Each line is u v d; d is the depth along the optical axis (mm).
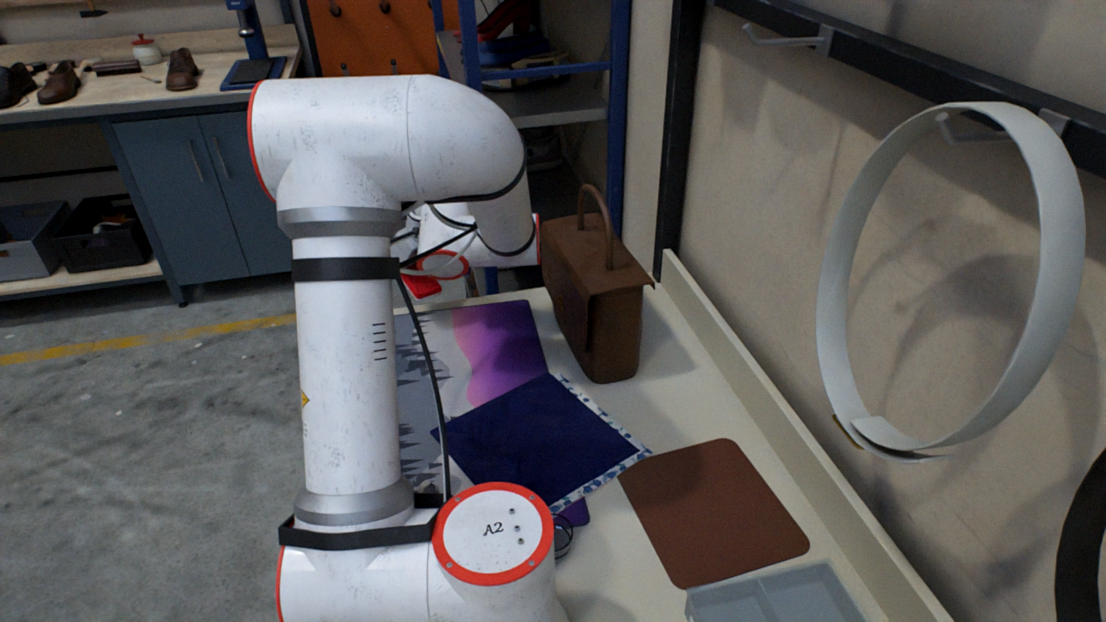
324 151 585
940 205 649
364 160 591
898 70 621
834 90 783
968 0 583
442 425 686
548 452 989
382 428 635
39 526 1977
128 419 2342
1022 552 615
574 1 1829
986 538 655
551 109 1546
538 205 1817
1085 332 523
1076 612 442
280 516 1980
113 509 2020
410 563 618
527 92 1657
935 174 650
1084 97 496
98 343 2716
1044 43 521
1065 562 437
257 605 1748
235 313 2863
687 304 1238
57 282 2743
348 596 614
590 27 1717
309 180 587
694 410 1063
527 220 860
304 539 617
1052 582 588
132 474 2133
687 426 1034
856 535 808
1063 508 566
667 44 1245
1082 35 491
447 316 1289
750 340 1091
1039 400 573
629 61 1464
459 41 2058
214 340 2709
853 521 810
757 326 1060
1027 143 436
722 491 926
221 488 2074
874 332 777
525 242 938
